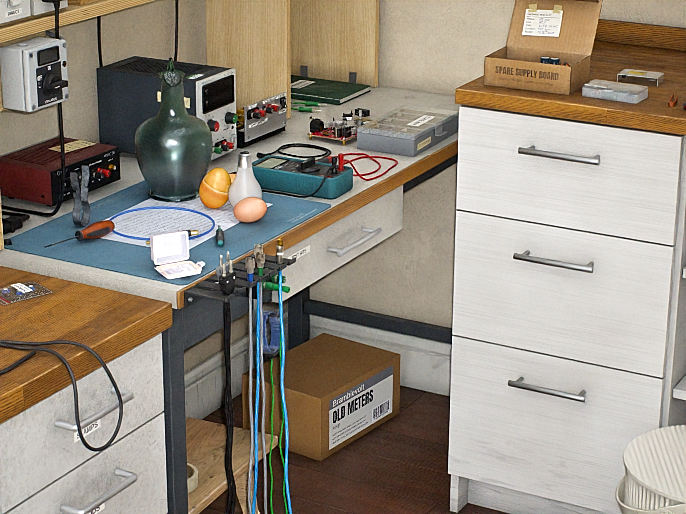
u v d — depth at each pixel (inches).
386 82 147.36
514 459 126.57
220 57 136.55
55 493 88.49
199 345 146.64
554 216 118.81
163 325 94.81
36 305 94.65
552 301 120.92
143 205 112.48
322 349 148.49
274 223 109.03
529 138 117.97
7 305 94.62
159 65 124.09
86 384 89.37
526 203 119.61
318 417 138.97
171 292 97.13
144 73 121.52
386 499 133.75
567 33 121.46
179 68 123.20
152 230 107.38
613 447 121.99
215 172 110.58
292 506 132.50
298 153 125.54
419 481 136.82
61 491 88.96
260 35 133.98
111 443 92.49
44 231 107.13
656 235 115.33
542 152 116.20
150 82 120.94
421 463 139.98
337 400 140.43
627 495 111.73
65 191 112.30
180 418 101.56
